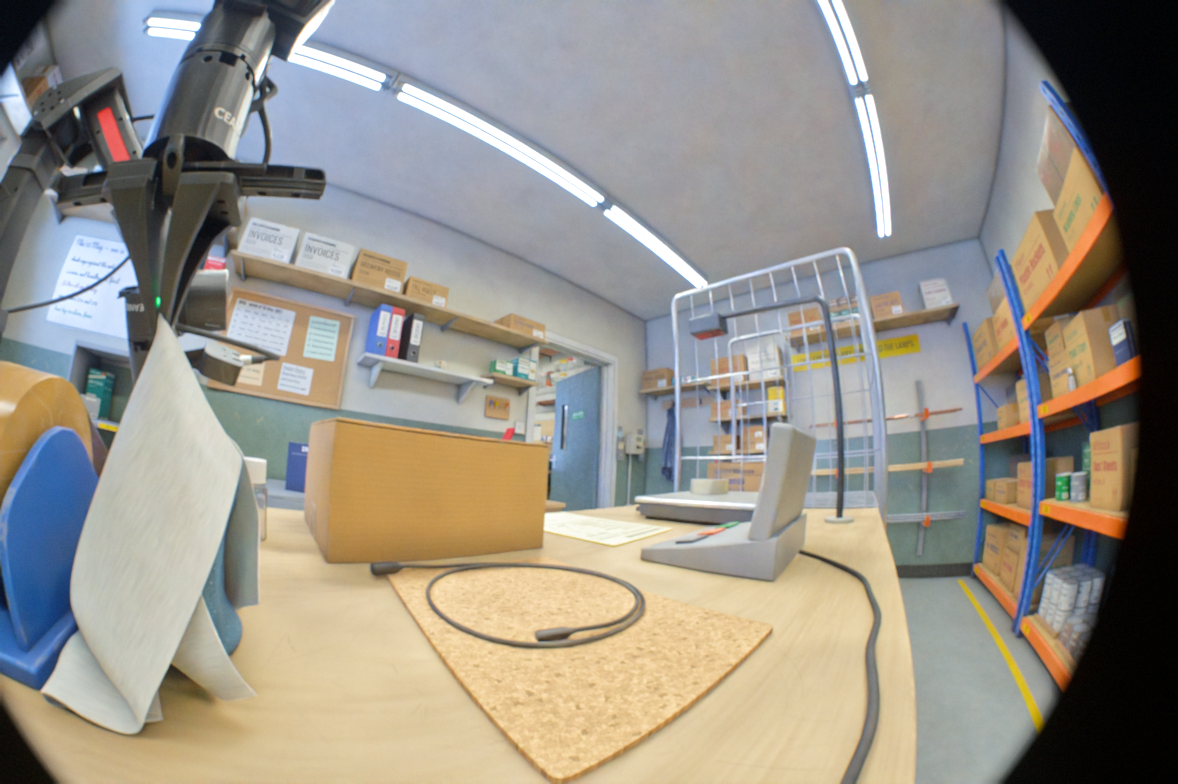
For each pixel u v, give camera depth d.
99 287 1.035
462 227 2.690
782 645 0.161
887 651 0.108
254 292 1.733
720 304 3.501
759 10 0.738
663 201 2.190
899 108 0.823
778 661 0.144
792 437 0.305
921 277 1.766
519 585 0.309
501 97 1.482
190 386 0.118
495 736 0.107
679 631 0.204
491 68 1.299
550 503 2.178
